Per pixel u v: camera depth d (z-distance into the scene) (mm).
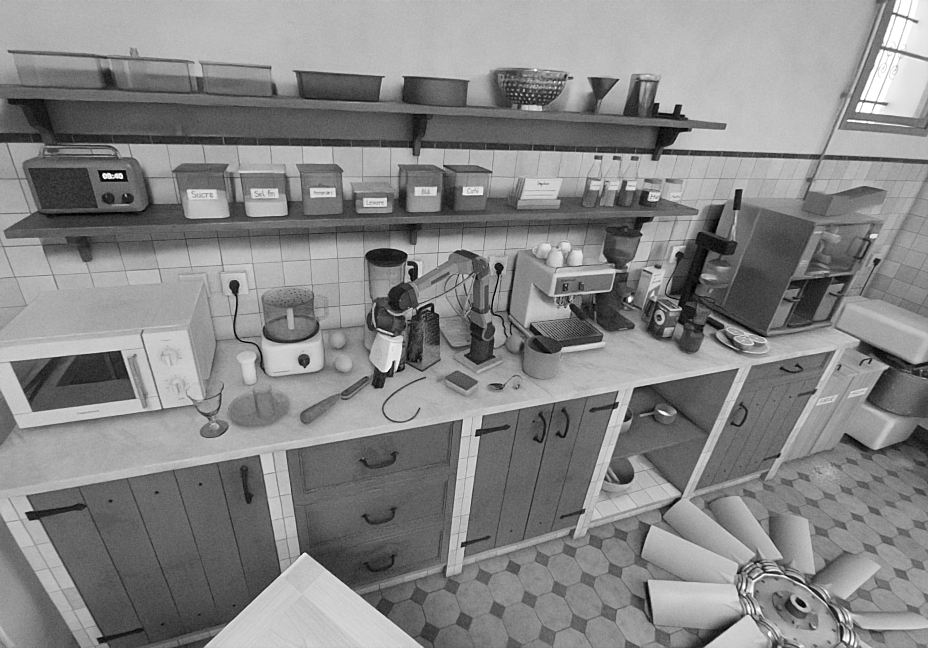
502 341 1792
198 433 1231
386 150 1552
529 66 1579
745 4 1734
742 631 1608
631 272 2185
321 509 1429
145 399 1226
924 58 2192
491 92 1579
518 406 1455
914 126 2385
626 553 1967
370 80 1259
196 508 1258
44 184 1157
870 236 1848
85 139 1267
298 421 1301
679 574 1876
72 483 1073
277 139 1427
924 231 2645
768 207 1912
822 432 2484
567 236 1964
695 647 1635
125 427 1232
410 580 1802
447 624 1661
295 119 1420
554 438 1632
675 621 1697
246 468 1246
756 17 1775
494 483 1640
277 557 1457
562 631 1661
